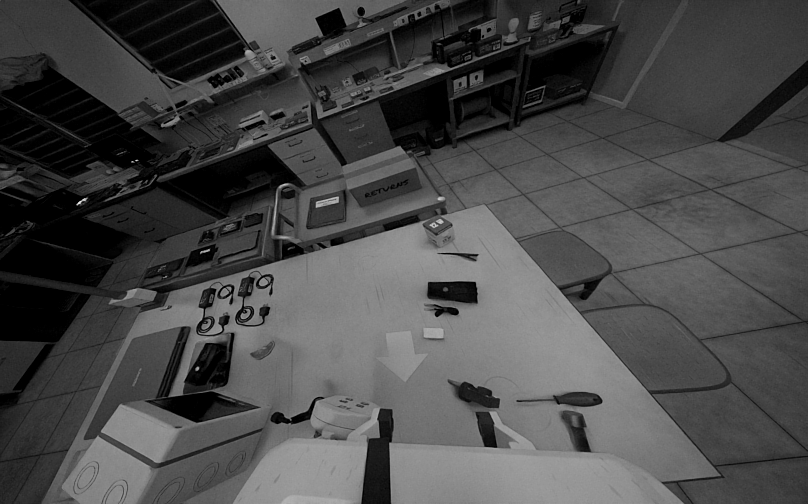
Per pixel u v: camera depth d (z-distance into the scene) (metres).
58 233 2.843
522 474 0.116
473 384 0.520
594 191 1.525
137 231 2.467
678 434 0.398
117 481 0.390
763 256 1.066
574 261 0.891
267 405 0.612
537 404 0.471
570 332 0.529
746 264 1.066
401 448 0.137
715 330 0.961
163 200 2.165
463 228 0.791
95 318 2.201
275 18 1.673
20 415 1.729
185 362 0.775
